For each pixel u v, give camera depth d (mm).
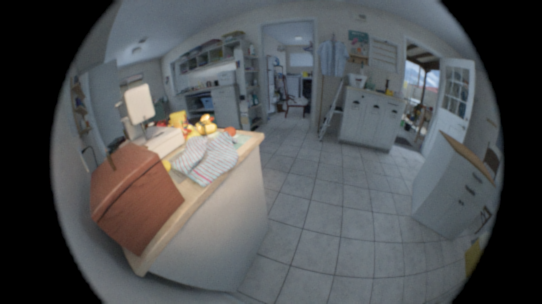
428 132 1487
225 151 418
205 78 2607
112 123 993
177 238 221
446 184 473
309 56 4449
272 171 1499
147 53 1717
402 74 1251
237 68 1738
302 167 1543
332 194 1185
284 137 2212
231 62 2212
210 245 336
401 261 523
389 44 1082
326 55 1407
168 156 419
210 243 336
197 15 1173
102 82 559
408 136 2382
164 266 171
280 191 1252
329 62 1432
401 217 840
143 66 2204
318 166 1549
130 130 390
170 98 3428
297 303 474
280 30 2686
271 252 777
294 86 4430
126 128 369
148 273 162
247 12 1486
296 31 2736
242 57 1620
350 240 792
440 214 524
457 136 695
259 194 650
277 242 840
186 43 2142
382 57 1274
